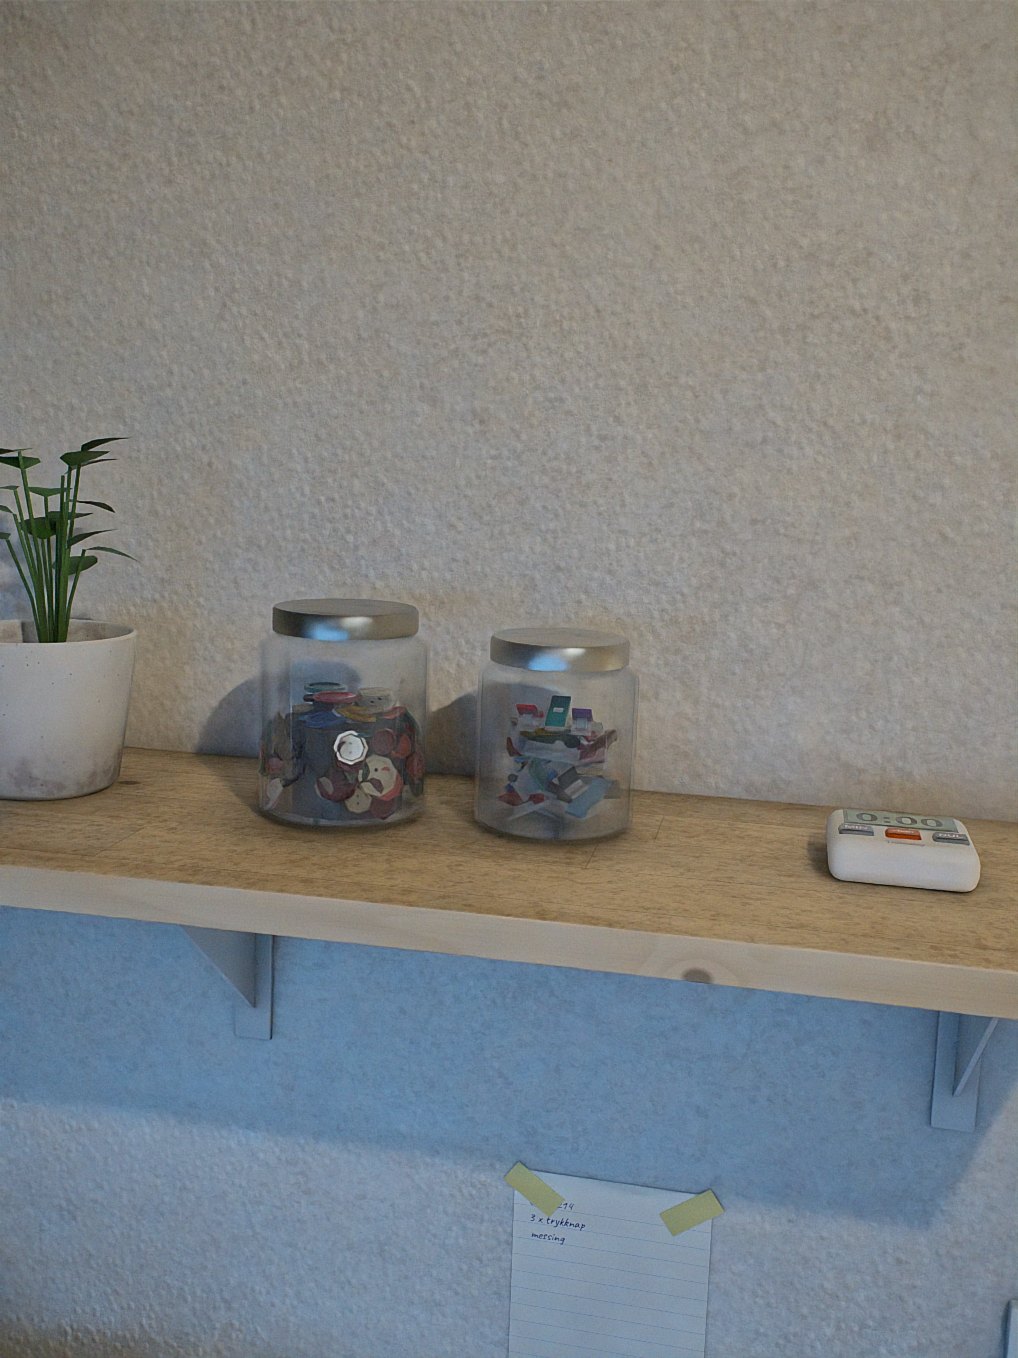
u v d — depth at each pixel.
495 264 0.743
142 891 0.591
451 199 0.743
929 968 0.525
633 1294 0.824
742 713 0.755
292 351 0.775
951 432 0.708
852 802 0.750
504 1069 0.820
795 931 0.552
